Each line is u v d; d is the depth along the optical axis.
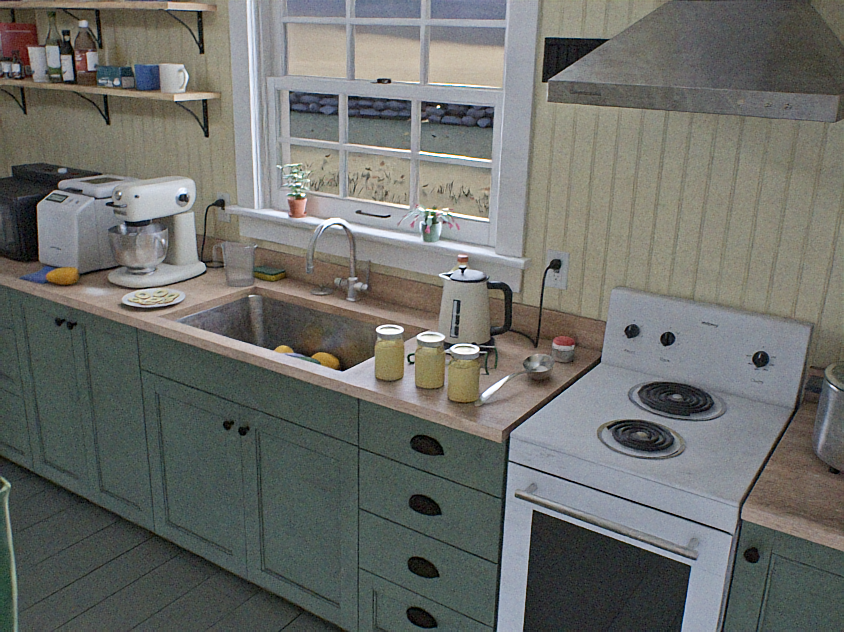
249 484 2.535
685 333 2.216
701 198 2.169
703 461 1.819
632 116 2.215
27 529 3.082
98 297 2.787
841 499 1.670
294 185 2.903
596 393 2.153
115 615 2.646
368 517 2.280
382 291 2.824
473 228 2.636
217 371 2.483
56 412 3.081
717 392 2.179
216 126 3.097
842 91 1.546
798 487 1.711
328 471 2.334
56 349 2.969
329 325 2.804
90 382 2.896
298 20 2.866
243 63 2.917
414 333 2.610
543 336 2.516
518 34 2.317
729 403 2.115
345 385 2.166
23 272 3.044
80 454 3.046
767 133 2.040
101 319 2.751
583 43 2.227
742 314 2.133
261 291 2.950
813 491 1.697
